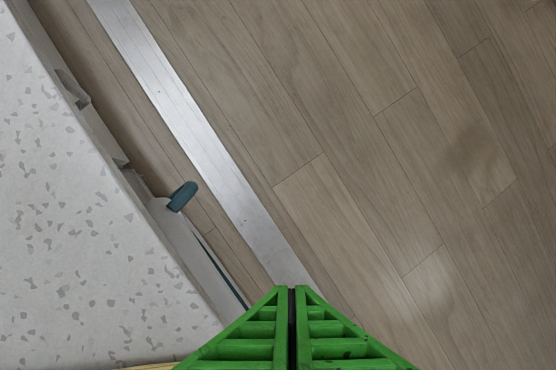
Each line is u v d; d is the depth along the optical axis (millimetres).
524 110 1385
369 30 1225
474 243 1348
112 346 214
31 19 742
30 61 198
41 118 201
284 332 98
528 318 1428
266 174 1164
